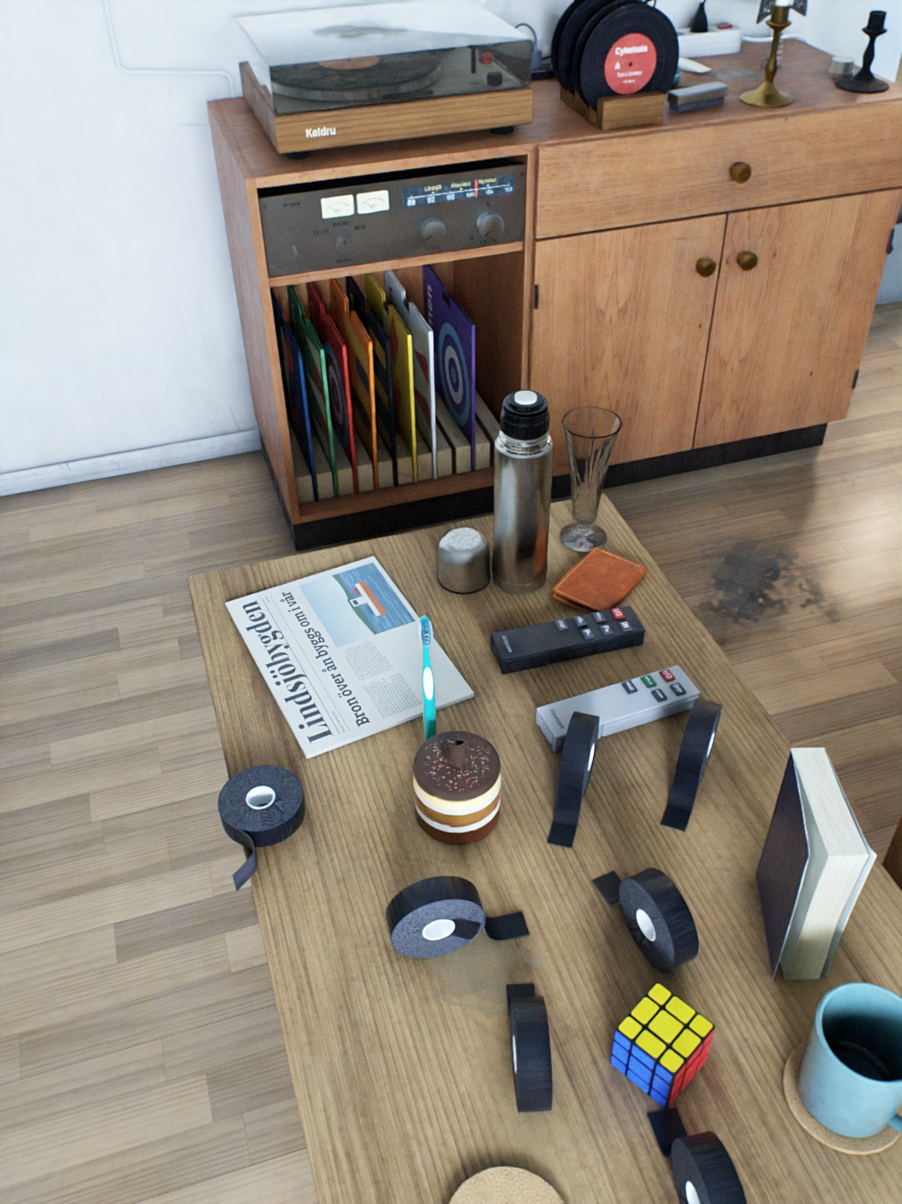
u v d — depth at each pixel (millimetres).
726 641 1937
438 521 2221
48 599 2060
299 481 2065
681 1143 779
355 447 2136
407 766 1139
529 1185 815
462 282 2256
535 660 1238
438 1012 929
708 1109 863
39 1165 1275
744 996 935
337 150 1739
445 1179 826
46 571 2124
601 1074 886
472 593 1349
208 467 2393
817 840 853
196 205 2079
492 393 2219
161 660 1926
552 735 1141
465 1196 810
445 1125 857
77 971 1465
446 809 1026
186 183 2048
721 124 1815
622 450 2184
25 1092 1341
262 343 1905
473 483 2143
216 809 1670
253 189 1661
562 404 2068
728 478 2324
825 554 2120
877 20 1867
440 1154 840
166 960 1475
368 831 1076
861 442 2422
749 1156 835
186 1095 1334
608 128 1789
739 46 2127
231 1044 1383
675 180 1847
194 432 2379
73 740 1785
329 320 1991
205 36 1904
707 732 1062
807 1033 909
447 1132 853
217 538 2196
